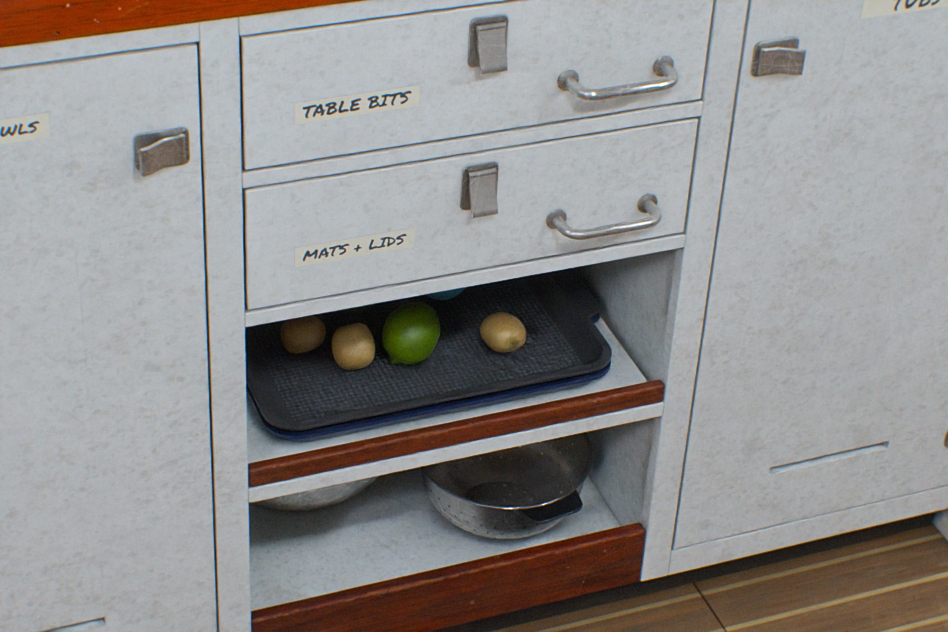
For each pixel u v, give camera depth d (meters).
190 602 2.111
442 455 2.126
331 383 2.174
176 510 2.033
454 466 2.450
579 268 2.389
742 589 2.458
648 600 2.434
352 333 2.170
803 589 2.464
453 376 2.195
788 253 2.146
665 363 2.183
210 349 1.936
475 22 1.834
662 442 2.238
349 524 2.386
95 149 1.766
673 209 2.052
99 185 1.788
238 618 2.150
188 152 1.800
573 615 2.407
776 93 2.016
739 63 1.984
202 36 1.742
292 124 1.826
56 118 1.735
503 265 2.015
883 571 2.497
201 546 2.073
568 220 2.009
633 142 1.984
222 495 2.045
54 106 1.728
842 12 1.989
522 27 1.859
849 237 2.166
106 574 2.047
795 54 1.974
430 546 2.362
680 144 2.007
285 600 2.277
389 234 1.936
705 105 1.991
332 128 1.845
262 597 2.279
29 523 1.973
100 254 1.829
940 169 2.159
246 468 2.036
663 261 2.162
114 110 1.751
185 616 2.120
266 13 1.753
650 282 2.204
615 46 1.910
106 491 1.986
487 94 1.887
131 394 1.931
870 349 2.278
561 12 1.866
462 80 1.868
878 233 2.179
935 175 2.162
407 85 1.849
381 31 1.806
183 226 1.845
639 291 2.236
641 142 1.987
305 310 1.951
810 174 2.094
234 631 2.159
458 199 1.944
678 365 2.180
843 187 2.122
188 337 1.918
